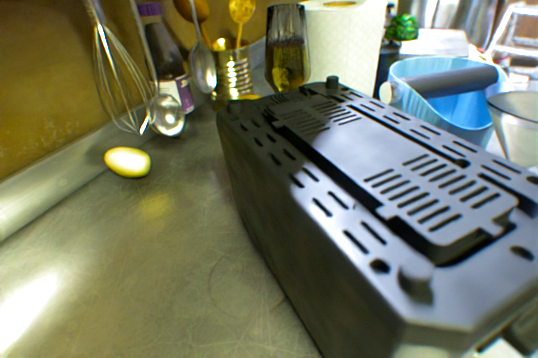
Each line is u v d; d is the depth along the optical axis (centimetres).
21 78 39.9
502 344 26.7
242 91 66.2
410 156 21.0
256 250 36.7
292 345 27.6
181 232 39.8
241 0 66.4
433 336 12.3
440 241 14.9
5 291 34.0
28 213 42.5
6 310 32.1
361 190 18.9
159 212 43.2
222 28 78.3
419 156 21.0
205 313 30.6
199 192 46.3
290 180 20.1
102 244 38.8
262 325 29.2
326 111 27.9
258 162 22.5
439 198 17.4
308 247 18.7
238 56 61.6
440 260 15.6
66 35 43.9
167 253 37.1
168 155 55.6
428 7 99.0
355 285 14.7
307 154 23.9
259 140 24.6
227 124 27.4
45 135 44.1
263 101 32.6
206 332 29.0
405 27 73.9
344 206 18.2
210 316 30.3
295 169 21.1
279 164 22.2
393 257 14.7
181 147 57.6
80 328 30.0
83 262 36.7
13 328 30.4
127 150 47.8
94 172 50.7
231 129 26.6
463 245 16.1
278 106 29.0
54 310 31.7
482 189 18.2
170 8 60.9
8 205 40.0
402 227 16.6
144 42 41.5
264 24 99.0
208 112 69.9
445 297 12.9
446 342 12.3
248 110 29.4
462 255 15.8
